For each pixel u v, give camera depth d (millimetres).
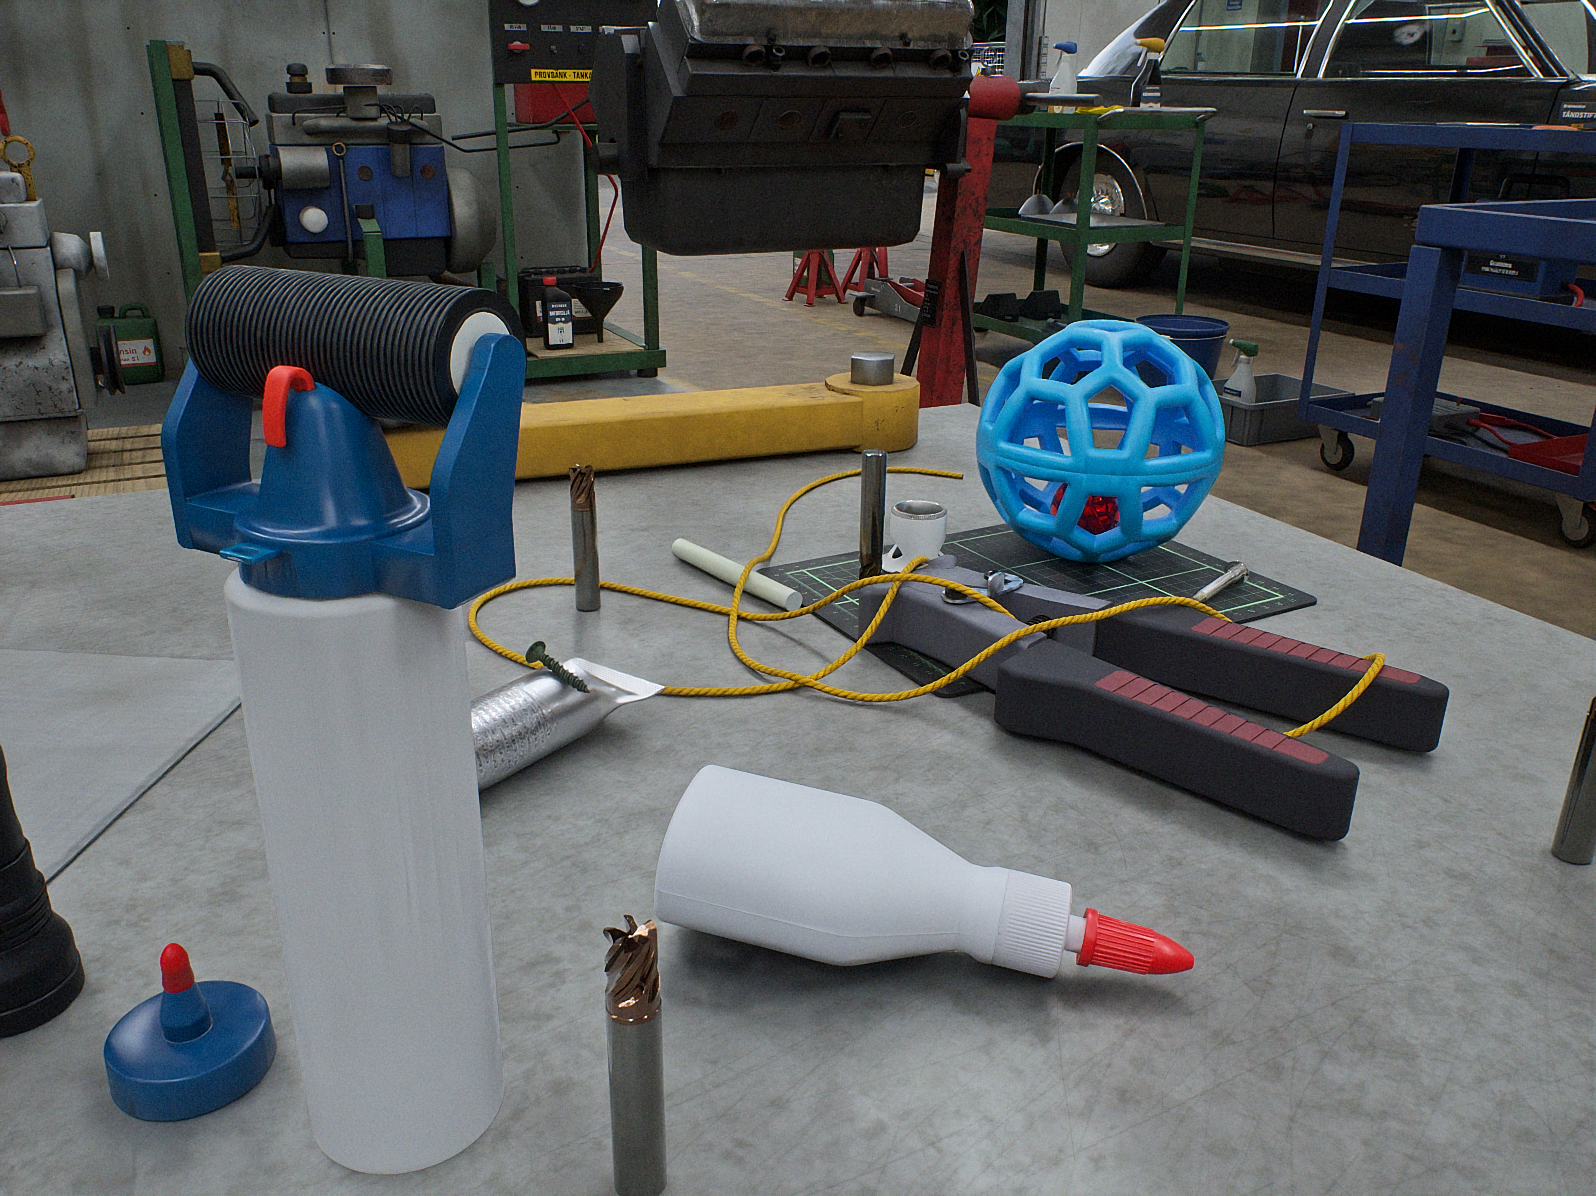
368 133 3947
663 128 2042
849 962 373
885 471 647
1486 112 4379
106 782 481
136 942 394
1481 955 394
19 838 352
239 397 287
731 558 720
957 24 2092
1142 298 6139
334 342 253
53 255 2618
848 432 920
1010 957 372
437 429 815
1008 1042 356
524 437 834
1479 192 4421
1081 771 498
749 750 512
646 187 2196
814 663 590
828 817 384
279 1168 312
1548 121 4242
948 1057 350
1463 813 472
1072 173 6465
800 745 516
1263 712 547
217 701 545
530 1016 364
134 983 376
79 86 4030
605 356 4273
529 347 4315
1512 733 531
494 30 3786
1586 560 2732
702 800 385
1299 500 3116
